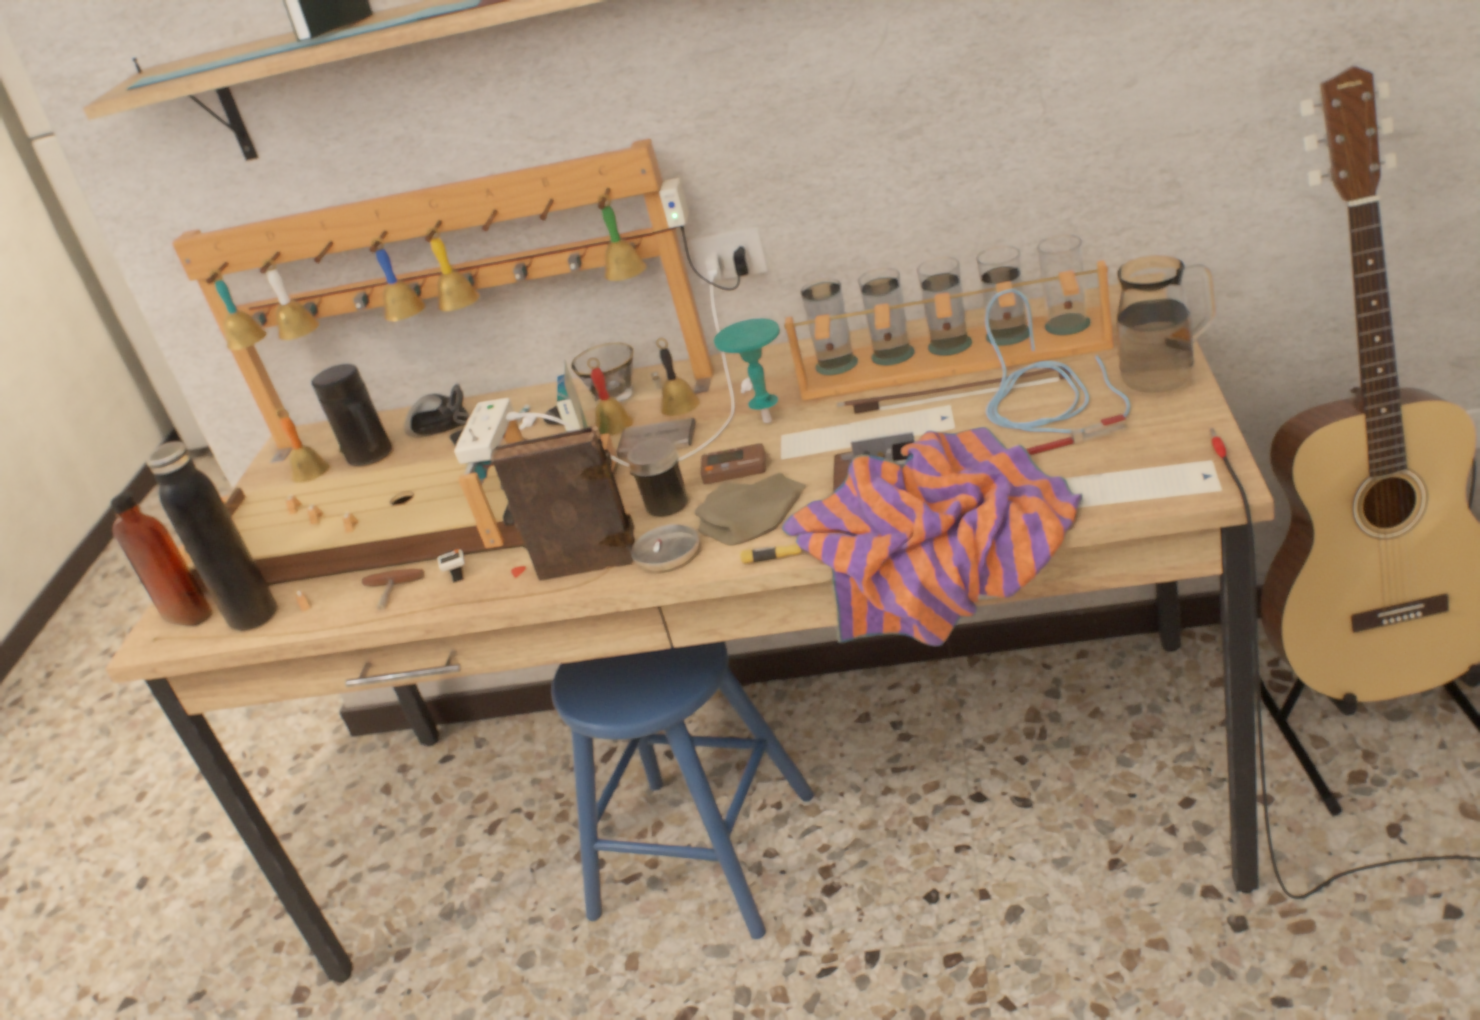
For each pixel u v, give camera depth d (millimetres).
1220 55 2008
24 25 2074
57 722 3192
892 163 2129
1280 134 2070
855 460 1768
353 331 2352
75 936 2559
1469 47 1975
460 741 2801
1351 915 1999
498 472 1741
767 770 2527
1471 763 2182
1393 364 1963
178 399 4140
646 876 2373
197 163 2193
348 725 2875
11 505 3544
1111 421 1824
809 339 2288
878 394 2072
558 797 2593
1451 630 2110
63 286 3887
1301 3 1959
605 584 1797
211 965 2423
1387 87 1861
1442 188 2101
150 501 4090
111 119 2158
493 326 2331
